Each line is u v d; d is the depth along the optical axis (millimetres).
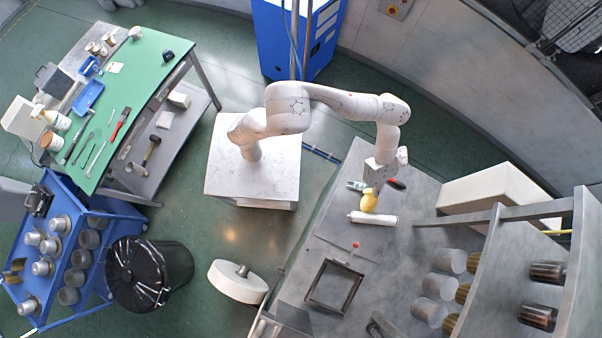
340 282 884
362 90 2076
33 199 742
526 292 419
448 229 982
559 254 457
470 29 1229
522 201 581
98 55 1086
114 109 966
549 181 1927
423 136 2011
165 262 1117
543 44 849
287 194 1058
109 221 1124
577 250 222
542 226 589
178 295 1462
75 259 937
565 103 1140
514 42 1086
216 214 1671
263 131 485
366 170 727
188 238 1597
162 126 1580
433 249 950
